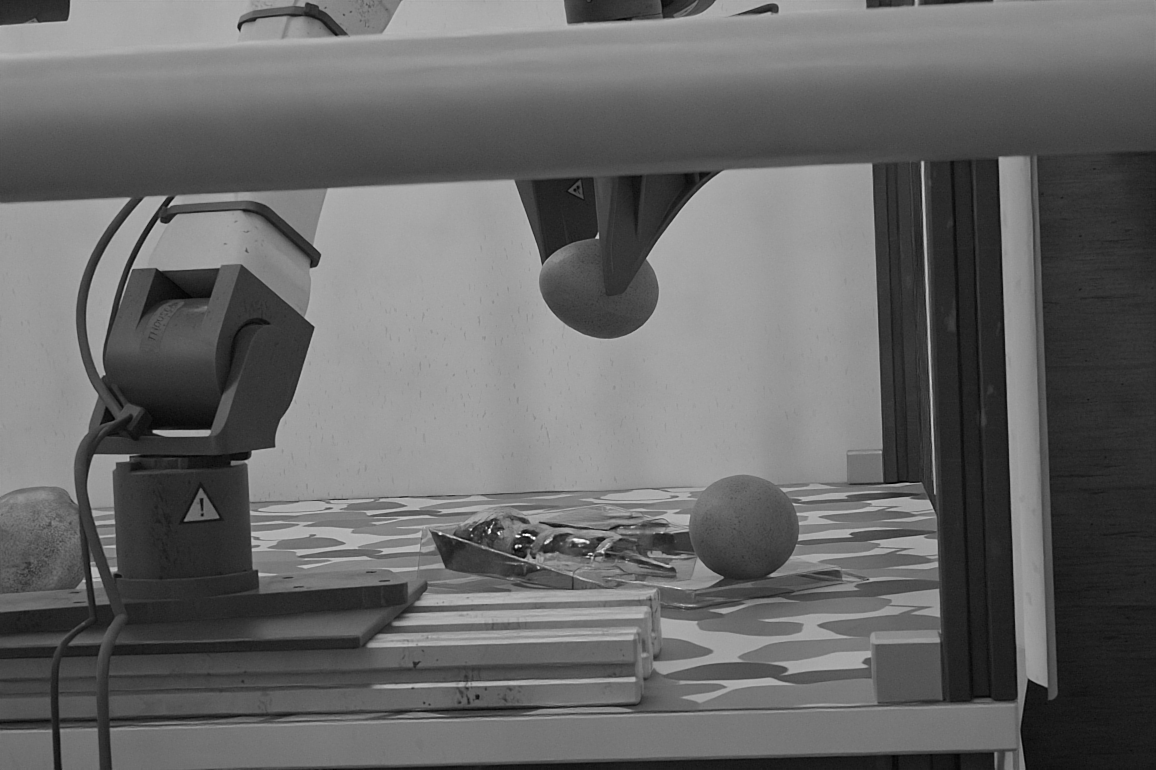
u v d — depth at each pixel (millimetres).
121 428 1204
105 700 1080
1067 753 4652
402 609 1241
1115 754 4644
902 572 1565
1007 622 1104
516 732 1125
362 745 1132
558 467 2239
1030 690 4654
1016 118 702
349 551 1818
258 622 1181
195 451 1200
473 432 2232
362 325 2242
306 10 1280
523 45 718
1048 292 4617
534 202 1585
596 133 712
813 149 713
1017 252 1142
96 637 1154
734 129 709
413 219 2232
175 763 1140
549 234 1589
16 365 2272
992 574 1103
